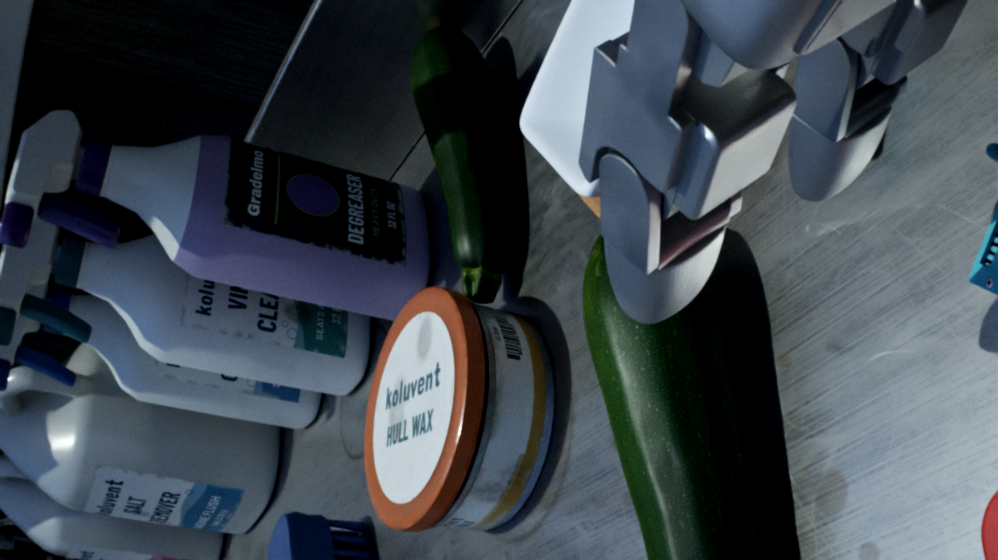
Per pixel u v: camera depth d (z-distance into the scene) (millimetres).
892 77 178
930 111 285
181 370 717
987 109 264
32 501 937
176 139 941
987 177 260
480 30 615
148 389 710
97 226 531
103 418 778
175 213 556
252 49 847
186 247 560
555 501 431
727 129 145
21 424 803
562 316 464
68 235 1069
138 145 943
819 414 301
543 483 444
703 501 293
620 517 384
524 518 451
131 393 724
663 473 302
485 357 440
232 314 645
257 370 665
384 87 655
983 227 258
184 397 725
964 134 271
